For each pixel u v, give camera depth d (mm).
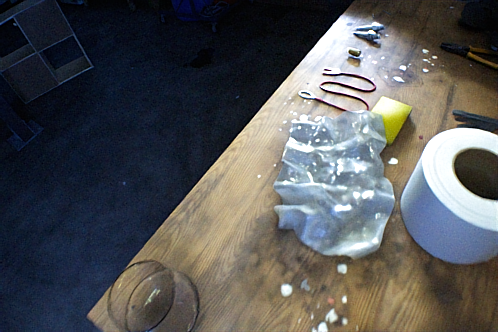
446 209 306
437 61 633
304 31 2509
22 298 1284
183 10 2864
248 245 419
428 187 326
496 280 335
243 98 2025
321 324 340
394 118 508
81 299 1260
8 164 1938
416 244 385
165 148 1812
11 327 1190
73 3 3989
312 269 385
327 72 649
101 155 1852
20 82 2304
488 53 624
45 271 1369
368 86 606
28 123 2211
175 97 2139
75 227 1520
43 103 2381
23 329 1183
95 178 1730
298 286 373
